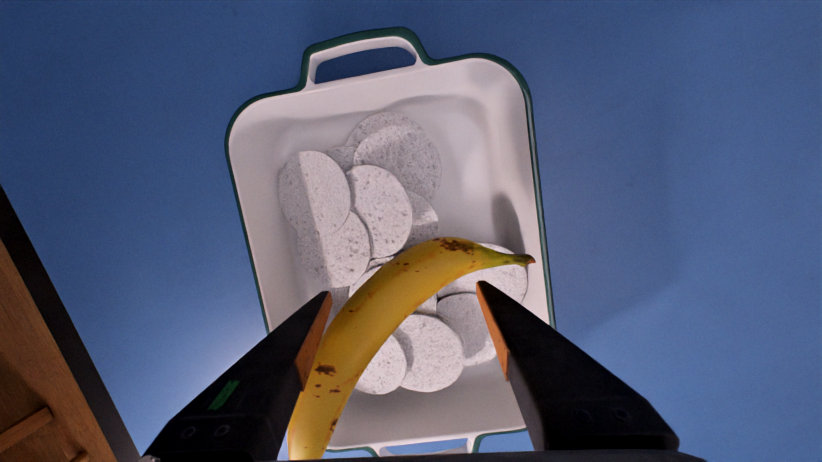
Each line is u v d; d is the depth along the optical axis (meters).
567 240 0.292
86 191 0.305
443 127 0.270
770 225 0.283
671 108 0.273
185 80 0.287
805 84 0.266
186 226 0.306
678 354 0.302
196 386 0.329
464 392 0.283
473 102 0.261
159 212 0.305
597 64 0.270
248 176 0.239
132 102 0.292
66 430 1.208
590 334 0.303
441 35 0.273
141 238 0.309
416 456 0.085
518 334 0.135
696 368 0.303
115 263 0.314
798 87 0.267
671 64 0.268
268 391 0.117
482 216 0.279
